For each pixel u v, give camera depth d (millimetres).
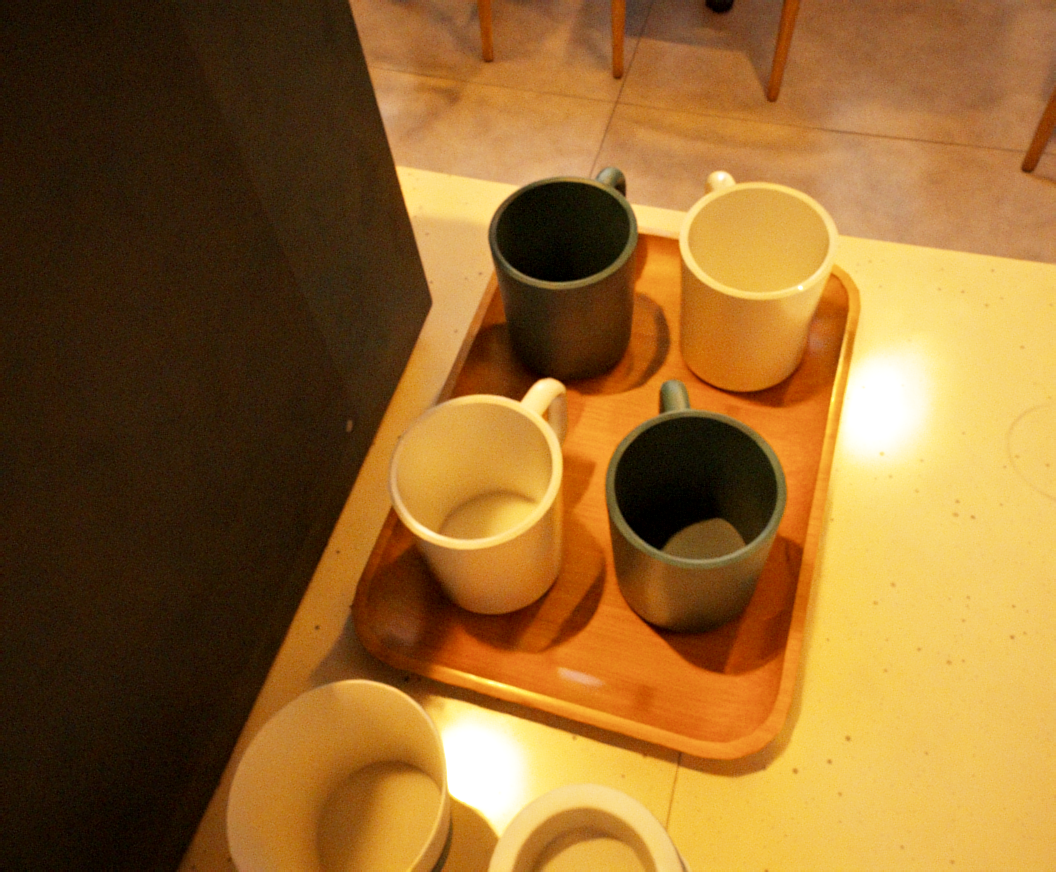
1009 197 1803
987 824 419
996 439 514
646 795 432
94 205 284
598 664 460
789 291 460
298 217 400
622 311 511
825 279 471
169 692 376
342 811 419
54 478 291
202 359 350
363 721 398
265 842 370
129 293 305
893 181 1845
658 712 441
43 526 291
